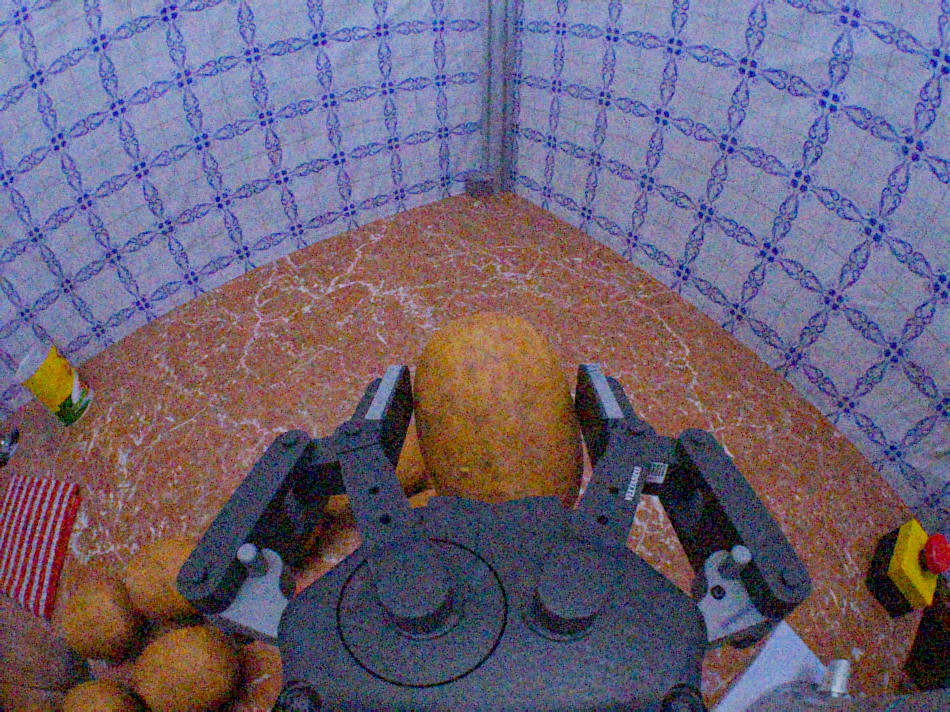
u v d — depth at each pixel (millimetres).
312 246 563
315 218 542
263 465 91
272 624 58
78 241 314
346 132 478
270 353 408
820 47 167
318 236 566
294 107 408
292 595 72
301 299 472
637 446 94
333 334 426
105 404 352
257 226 491
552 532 73
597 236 559
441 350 132
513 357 128
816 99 202
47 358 277
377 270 509
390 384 129
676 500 98
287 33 330
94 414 340
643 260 503
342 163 508
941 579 143
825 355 311
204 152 373
